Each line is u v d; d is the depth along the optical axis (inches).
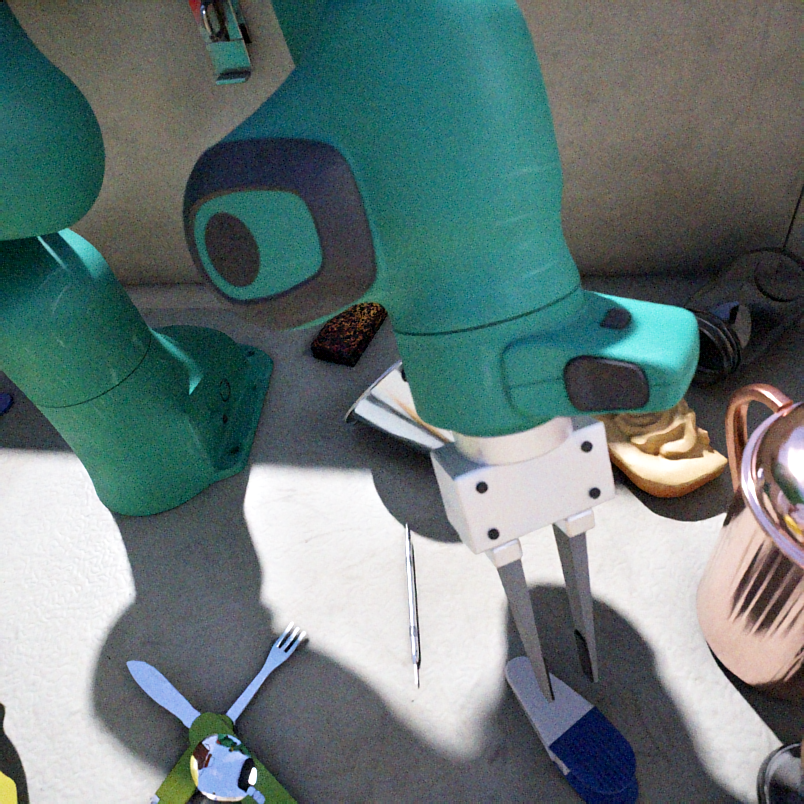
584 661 14.69
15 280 17.44
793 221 24.17
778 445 12.31
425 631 18.75
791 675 14.47
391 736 17.06
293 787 16.67
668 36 20.17
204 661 19.33
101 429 20.53
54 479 25.32
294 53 14.12
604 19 20.14
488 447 11.49
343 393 25.64
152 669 18.58
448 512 13.22
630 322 10.43
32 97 12.89
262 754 17.33
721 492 19.99
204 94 24.58
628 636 17.67
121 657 19.89
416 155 9.17
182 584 21.21
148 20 22.80
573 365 9.79
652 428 19.97
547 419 11.22
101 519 23.59
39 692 19.60
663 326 10.27
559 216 10.45
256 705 18.21
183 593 20.98
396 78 8.90
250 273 10.92
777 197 23.53
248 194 10.18
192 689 18.84
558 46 20.98
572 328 10.24
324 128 9.85
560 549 13.88
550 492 12.20
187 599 20.81
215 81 22.63
